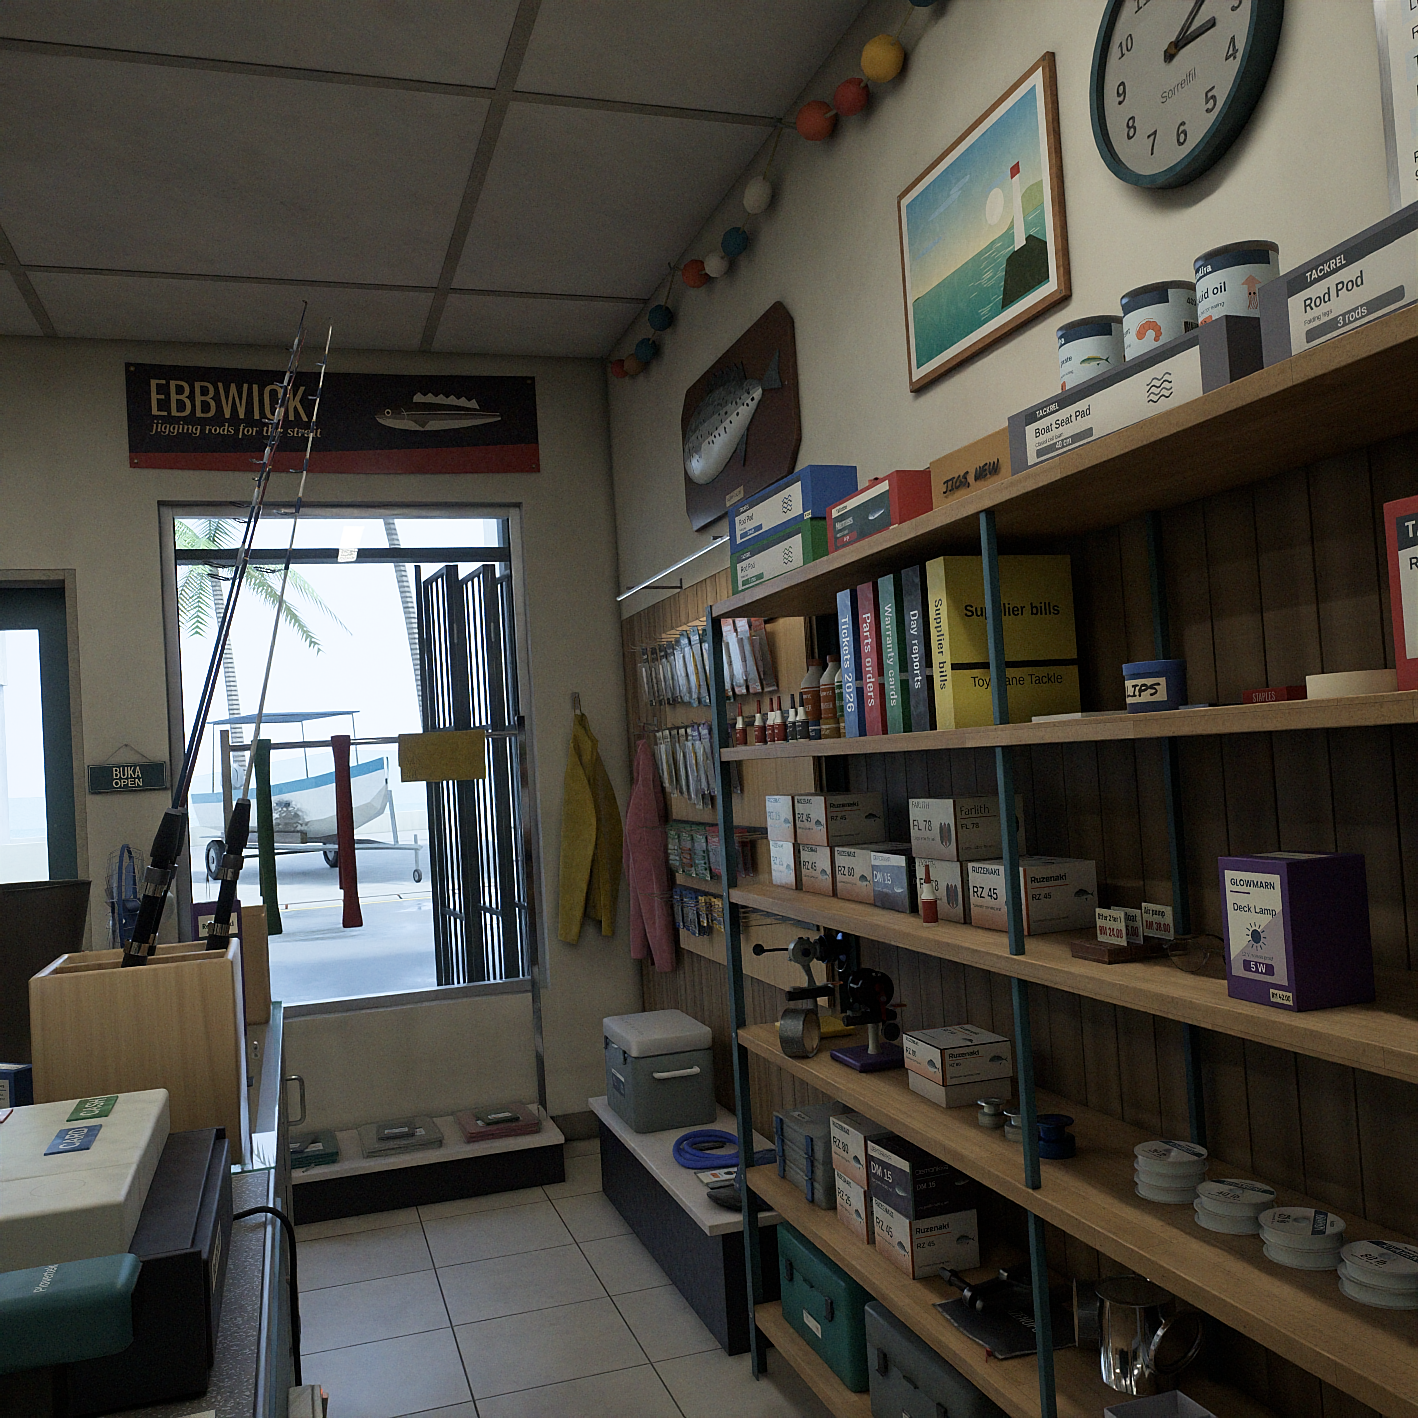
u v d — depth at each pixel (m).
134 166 3.157
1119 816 1.973
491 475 4.711
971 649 1.925
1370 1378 1.167
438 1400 2.796
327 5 2.551
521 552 4.806
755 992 3.597
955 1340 1.958
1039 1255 1.706
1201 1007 1.360
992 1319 2.016
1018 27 2.132
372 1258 3.649
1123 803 1.962
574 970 4.713
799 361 3.083
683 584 4.060
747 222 3.369
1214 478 1.616
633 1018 3.981
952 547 2.050
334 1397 2.838
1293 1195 1.629
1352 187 1.495
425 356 4.659
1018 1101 2.129
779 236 3.165
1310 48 1.544
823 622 2.968
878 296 2.668
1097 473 1.540
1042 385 2.116
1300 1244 1.415
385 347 4.593
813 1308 2.581
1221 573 1.733
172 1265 0.926
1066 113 2.017
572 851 4.616
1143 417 1.465
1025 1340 1.939
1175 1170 1.626
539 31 2.686
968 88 2.291
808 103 2.792
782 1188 2.692
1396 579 1.140
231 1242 1.241
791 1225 2.751
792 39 2.774
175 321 4.214
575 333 4.569
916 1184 2.195
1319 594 1.571
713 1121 3.735
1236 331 1.346
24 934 2.063
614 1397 2.762
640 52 2.788
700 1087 3.724
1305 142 1.559
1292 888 1.285
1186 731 1.362
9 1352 0.732
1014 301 2.155
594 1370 2.890
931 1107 2.125
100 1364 0.909
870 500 2.141
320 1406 1.272
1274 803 1.660
